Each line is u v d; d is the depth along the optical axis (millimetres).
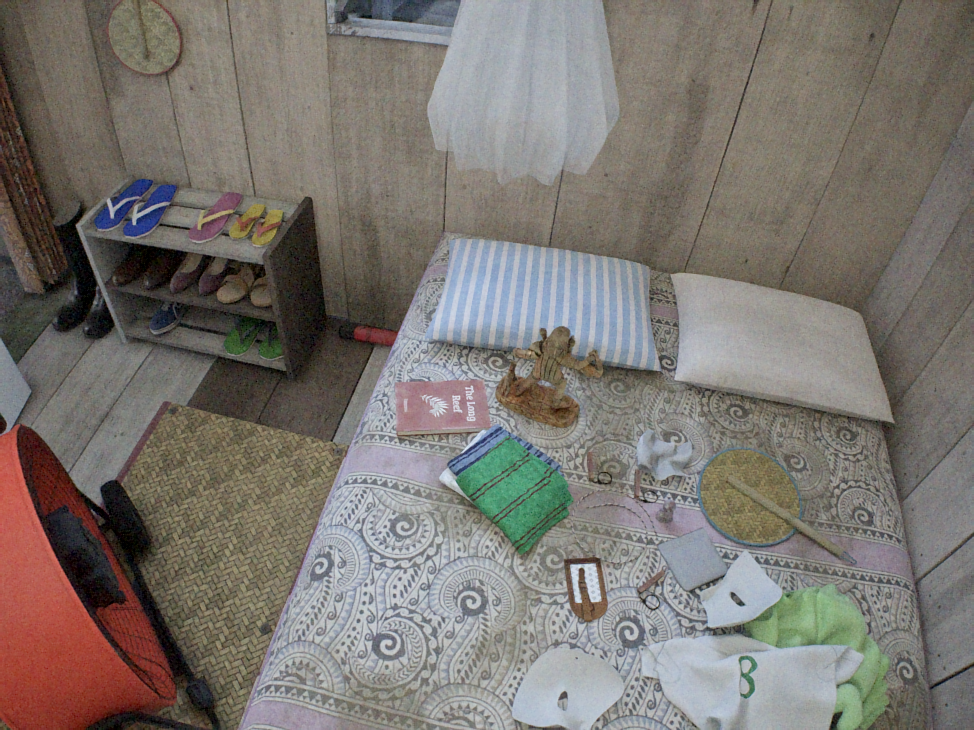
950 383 1243
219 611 1552
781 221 1637
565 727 937
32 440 1232
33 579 862
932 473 1248
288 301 1903
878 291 1669
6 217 1912
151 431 1905
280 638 1037
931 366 1334
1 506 894
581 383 1459
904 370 1463
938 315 1338
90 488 1750
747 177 1570
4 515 886
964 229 1258
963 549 1079
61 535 1035
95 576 1083
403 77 1570
